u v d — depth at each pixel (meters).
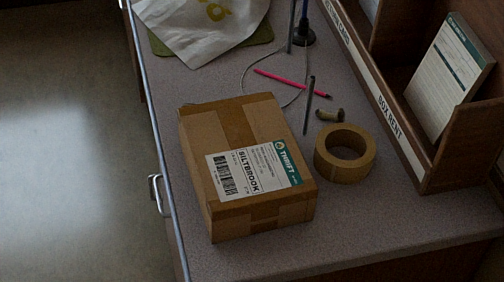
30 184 2.337
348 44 1.356
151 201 2.304
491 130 1.042
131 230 2.219
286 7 1.501
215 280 1.020
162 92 1.299
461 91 1.110
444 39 1.152
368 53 1.269
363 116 1.272
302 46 1.408
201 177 1.042
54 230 2.209
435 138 1.177
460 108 0.981
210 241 1.068
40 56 2.801
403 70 1.321
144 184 2.354
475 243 1.151
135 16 1.460
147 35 1.417
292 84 1.321
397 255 1.089
